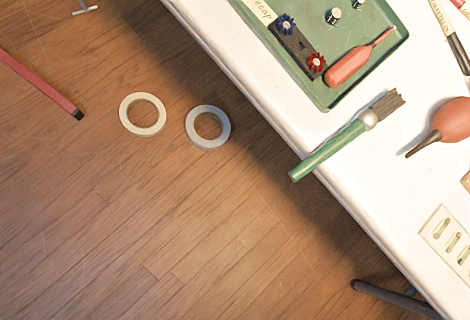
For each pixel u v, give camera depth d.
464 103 0.469
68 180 0.992
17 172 0.954
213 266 1.114
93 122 1.013
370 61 0.471
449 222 0.501
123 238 1.034
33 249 0.963
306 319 1.209
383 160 0.478
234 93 1.142
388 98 0.459
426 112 0.501
